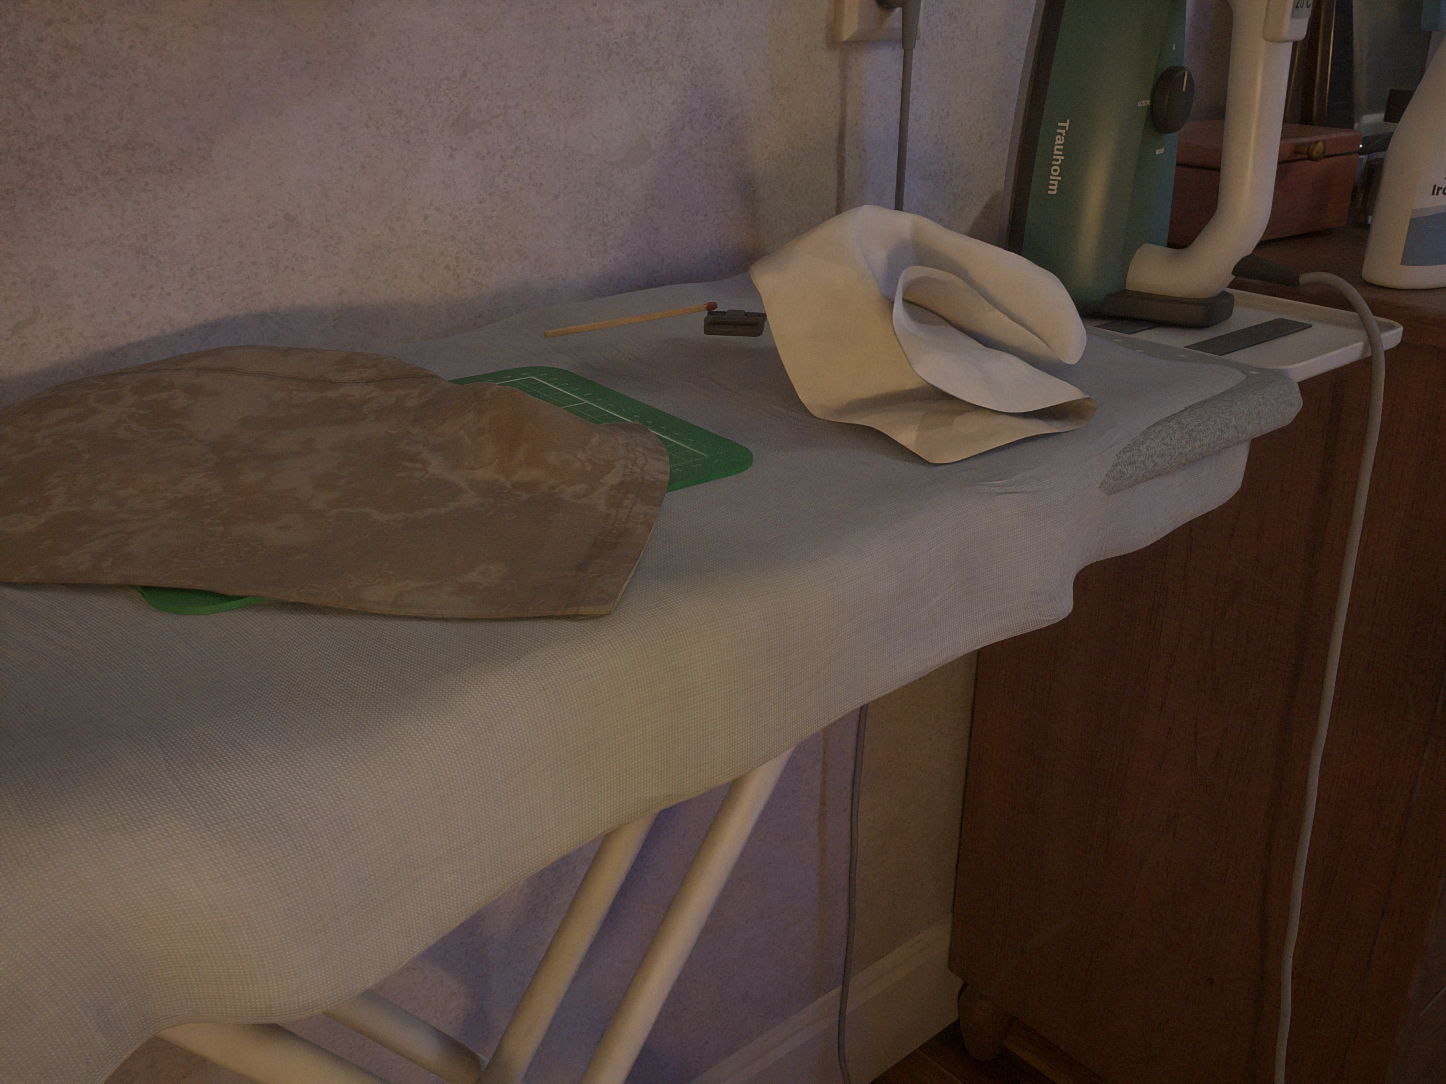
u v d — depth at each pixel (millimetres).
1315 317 821
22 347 641
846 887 1261
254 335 715
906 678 492
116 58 629
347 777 341
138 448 523
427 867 361
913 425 556
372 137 723
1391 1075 1016
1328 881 1016
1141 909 1165
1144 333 786
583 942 729
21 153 615
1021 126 798
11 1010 299
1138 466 573
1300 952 1051
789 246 617
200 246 681
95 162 637
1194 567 1036
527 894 983
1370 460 760
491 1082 725
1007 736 1236
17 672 374
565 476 501
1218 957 1114
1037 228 809
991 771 1263
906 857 1315
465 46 742
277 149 692
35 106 613
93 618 406
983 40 1019
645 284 878
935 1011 1422
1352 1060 1035
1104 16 765
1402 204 871
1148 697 1101
